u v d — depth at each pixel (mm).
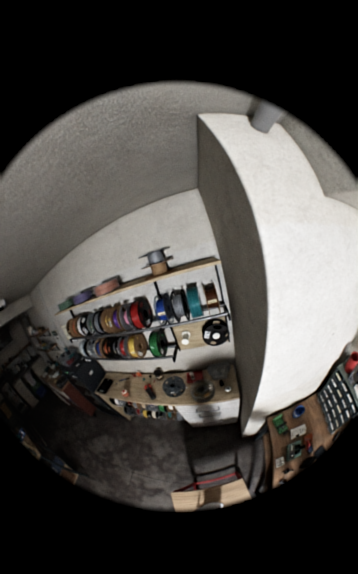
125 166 310
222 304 861
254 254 279
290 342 290
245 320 522
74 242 818
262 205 194
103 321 900
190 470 526
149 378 1227
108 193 451
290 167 129
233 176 203
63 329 1339
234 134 125
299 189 150
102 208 566
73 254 957
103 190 407
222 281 884
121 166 301
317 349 286
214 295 741
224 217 418
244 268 389
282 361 317
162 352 923
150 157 302
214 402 805
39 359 2020
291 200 170
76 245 907
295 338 283
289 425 316
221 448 744
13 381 859
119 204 612
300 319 262
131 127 127
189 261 869
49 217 339
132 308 833
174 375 1195
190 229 795
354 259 143
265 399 407
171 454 789
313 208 156
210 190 437
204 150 250
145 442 985
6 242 189
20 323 1924
